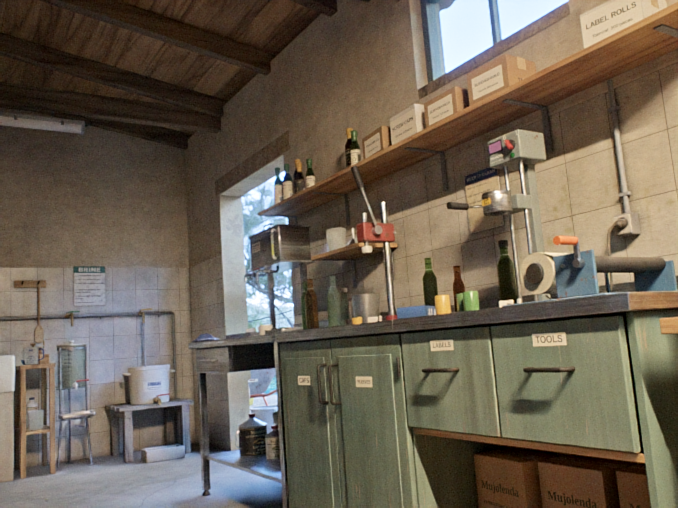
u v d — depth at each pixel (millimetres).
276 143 4456
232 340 3170
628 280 2152
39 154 5480
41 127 4642
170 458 4924
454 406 1818
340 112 3747
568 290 1612
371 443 2157
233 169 5112
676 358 1431
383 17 3394
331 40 3845
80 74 4768
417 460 2001
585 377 1449
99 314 5490
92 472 4613
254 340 2946
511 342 1639
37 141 5488
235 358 3289
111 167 5785
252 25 4246
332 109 3824
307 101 4091
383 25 3393
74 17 4275
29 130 5467
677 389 1415
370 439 2162
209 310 5534
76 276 5469
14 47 4543
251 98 4841
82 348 5053
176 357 5818
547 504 1876
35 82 5256
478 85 2459
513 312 1611
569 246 2358
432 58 3159
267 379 6311
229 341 3203
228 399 5139
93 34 4471
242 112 4985
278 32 4314
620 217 2125
